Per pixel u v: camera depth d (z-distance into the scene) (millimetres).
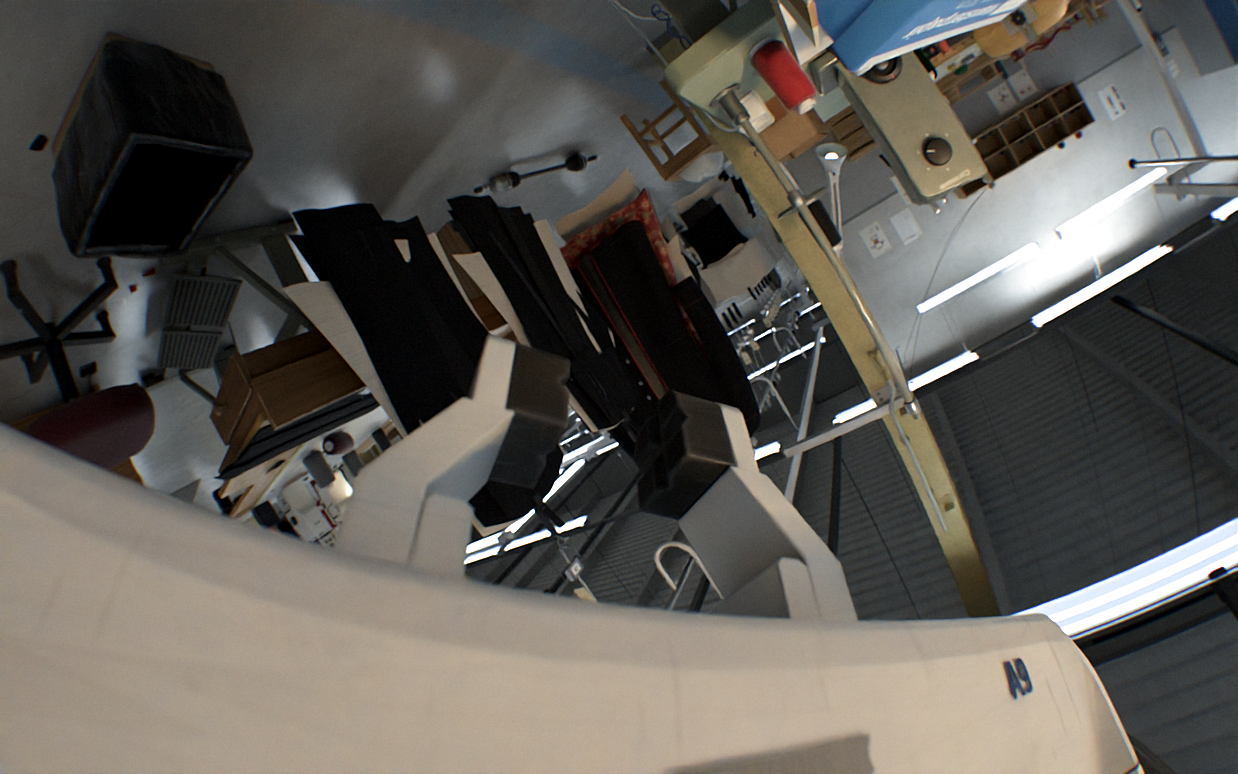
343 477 1719
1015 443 7549
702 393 1841
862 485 10049
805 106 614
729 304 16466
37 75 478
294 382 916
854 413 4634
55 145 607
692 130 3520
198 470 3371
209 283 1326
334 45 1003
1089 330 8446
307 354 994
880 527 8346
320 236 986
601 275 1826
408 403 1007
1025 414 8001
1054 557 5031
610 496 21330
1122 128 2874
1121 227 3174
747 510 78
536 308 1482
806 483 11817
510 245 1516
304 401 918
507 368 75
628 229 1775
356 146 1461
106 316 1170
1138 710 2636
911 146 765
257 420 862
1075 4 2384
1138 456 5050
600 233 1955
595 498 21485
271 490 1659
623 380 1640
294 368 928
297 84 1039
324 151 1371
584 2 1425
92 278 1016
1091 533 4765
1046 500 5942
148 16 575
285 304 1447
